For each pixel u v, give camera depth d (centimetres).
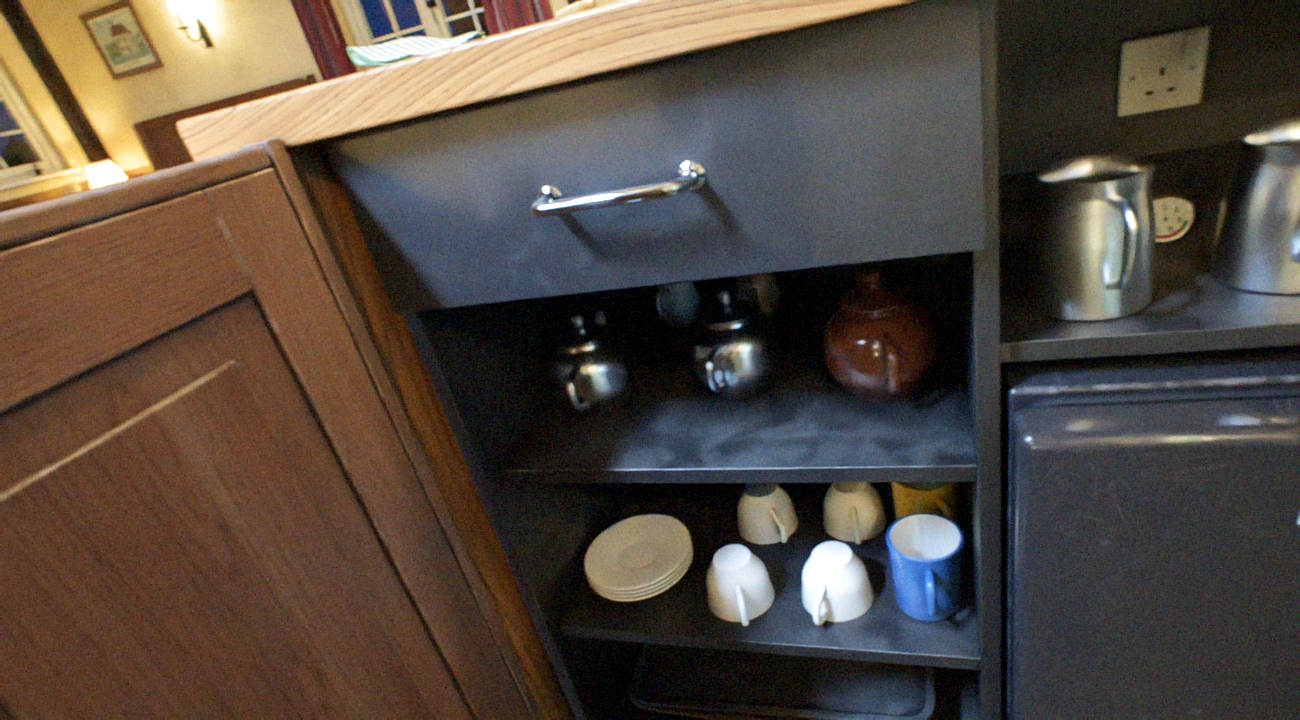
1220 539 50.7
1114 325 54.6
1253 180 52.1
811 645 79.8
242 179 54.3
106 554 44.3
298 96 55.6
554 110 52.9
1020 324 58.1
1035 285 58.5
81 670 42.8
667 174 52.9
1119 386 53.9
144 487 46.7
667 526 99.3
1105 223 52.5
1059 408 53.5
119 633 44.8
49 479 41.7
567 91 51.9
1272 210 51.4
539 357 90.5
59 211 42.6
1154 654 57.4
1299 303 51.6
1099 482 51.2
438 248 62.2
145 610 46.3
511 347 84.6
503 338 83.1
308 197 63.7
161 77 498.1
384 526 66.4
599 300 107.6
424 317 70.3
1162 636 56.3
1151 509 51.1
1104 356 57.7
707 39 44.9
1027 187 89.4
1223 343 51.4
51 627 41.5
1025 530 55.2
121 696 44.7
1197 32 81.5
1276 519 48.8
